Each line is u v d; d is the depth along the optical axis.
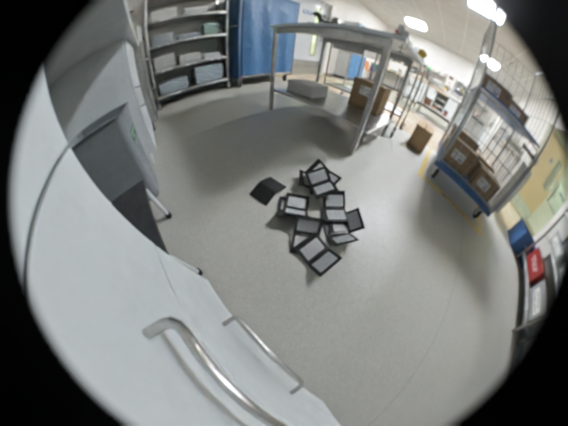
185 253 0.572
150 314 0.088
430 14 1.045
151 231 0.359
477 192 0.745
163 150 0.990
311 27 0.710
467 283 0.524
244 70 1.859
